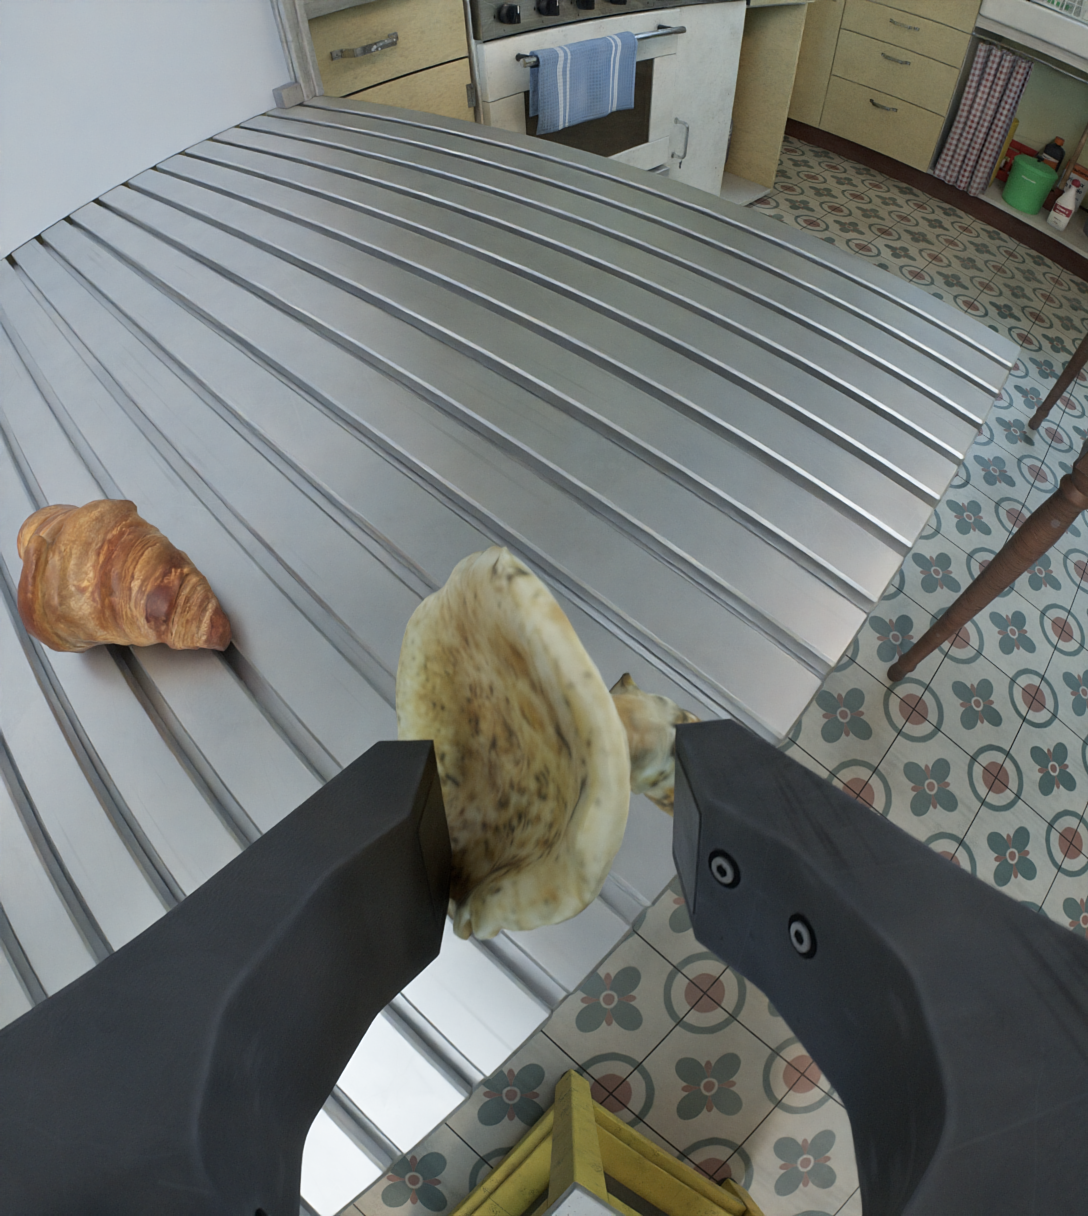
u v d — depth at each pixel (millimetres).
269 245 428
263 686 258
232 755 231
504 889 73
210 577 272
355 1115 177
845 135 2001
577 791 70
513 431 306
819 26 1711
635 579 262
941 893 52
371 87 767
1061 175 1807
